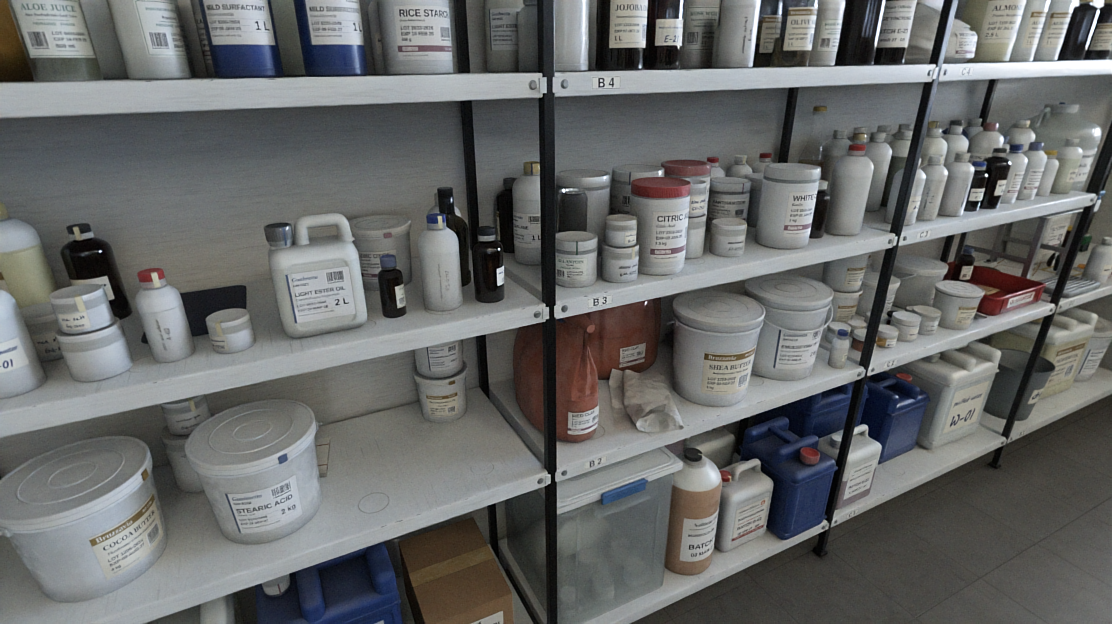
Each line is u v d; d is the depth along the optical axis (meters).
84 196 1.103
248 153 1.197
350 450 1.363
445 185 1.405
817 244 1.457
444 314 1.078
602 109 1.520
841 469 1.843
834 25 1.262
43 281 0.998
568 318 1.284
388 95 0.862
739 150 1.775
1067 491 2.266
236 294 1.184
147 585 1.013
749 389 1.591
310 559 1.087
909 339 1.836
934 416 2.213
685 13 1.296
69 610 0.968
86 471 0.998
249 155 1.199
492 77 0.920
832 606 1.802
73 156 1.074
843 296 1.892
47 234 1.098
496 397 1.584
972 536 2.059
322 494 1.223
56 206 1.089
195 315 1.084
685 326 1.459
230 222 1.228
